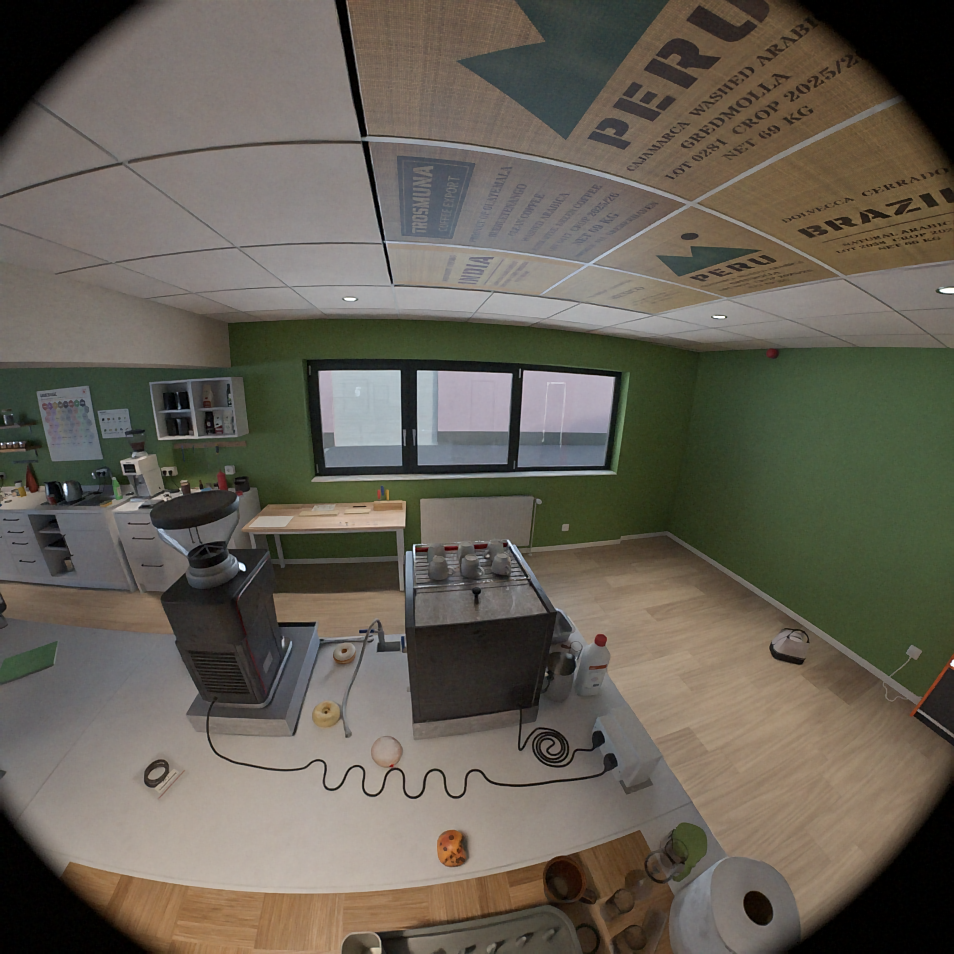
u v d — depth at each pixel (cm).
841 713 140.0
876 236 60.0
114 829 43.4
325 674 103.5
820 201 56.1
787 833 90.0
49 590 218.9
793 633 193.9
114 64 25.5
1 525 196.6
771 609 251.0
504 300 205.7
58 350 100.1
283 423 284.4
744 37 25.6
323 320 265.4
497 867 52.0
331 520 272.9
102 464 257.3
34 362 90.6
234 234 96.0
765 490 272.4
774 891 30.0
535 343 303.9
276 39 30.5
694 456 365.6
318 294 186.5
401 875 49.7
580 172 69.2
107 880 33.5
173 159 52.2
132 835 43.9
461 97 47.3
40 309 88.1
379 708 92.6
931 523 135.9
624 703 94.1
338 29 30.8
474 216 97.4
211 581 70.1
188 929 31.4
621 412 348.3
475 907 44.2
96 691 76.3
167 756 64.8
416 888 47.3
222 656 70.2
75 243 74.2
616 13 27.5
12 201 44.0
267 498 301.3
